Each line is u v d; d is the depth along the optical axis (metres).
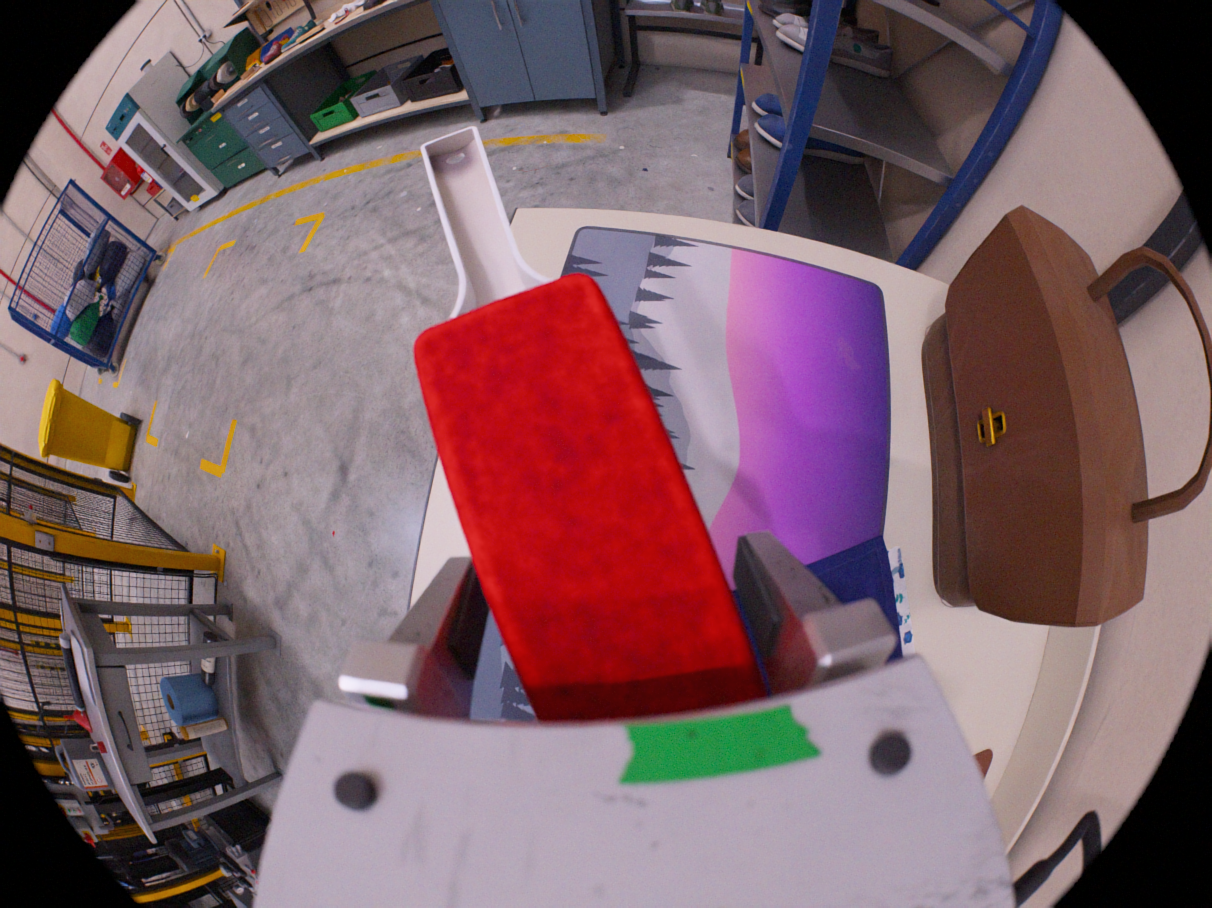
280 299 1.545
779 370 0.311
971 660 0.235
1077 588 0.094
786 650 0.071
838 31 0.437
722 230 0.350
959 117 0.356
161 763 0.605
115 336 1.725
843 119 0.459
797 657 0.064
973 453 0.212
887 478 0.281
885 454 0.286
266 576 1.238
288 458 1.332
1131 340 0.129
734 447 0.301
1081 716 0.118
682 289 0.335
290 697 1.121
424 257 1.455
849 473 0.286
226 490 1.350
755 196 0.789
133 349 1.860
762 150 0.814
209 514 1.340
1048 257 0.116
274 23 0.892
